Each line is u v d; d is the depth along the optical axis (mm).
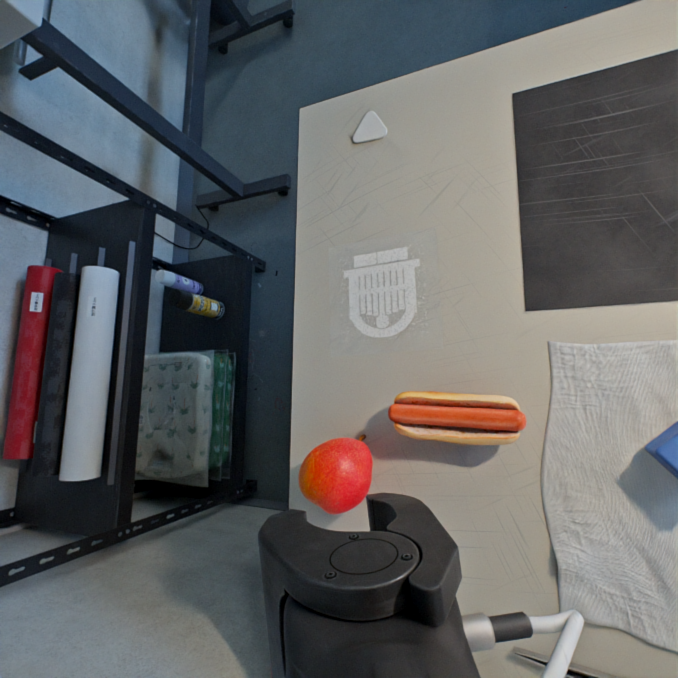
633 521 334
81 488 950
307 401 472
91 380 902
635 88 379
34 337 1002
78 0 1282
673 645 313
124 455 917
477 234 420
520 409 380
